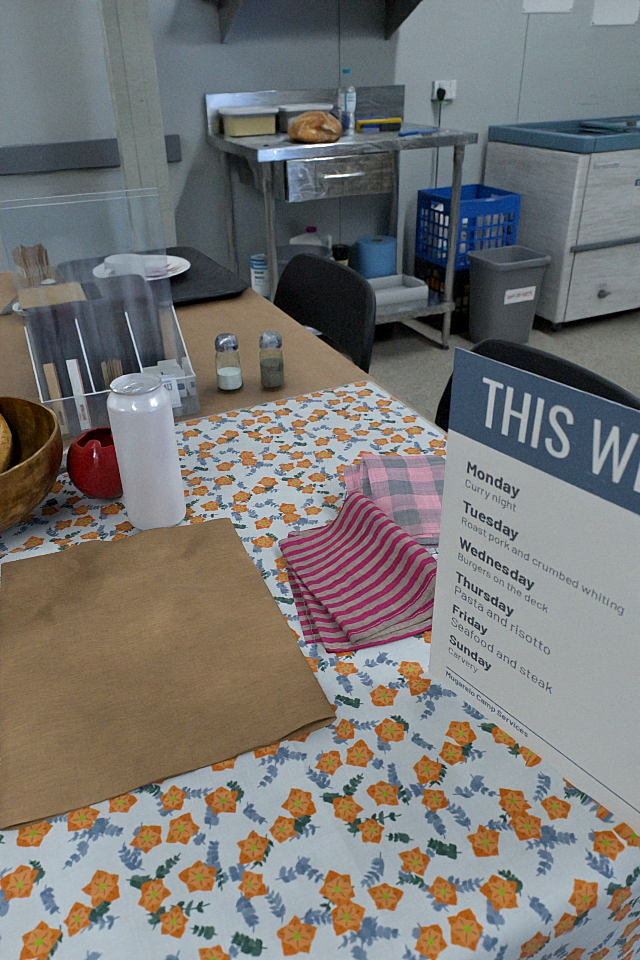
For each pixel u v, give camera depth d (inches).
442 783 20.66
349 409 42.04
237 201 123.49
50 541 31.27
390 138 105.78
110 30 89.54
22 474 29.03
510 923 17.30
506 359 45.03
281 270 113.15
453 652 22.77
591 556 17.14
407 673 24.31
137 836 19.47
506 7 127.24
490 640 21.14
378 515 29.09
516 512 18.56
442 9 122.76
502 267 118.17
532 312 126.41
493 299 122.22
